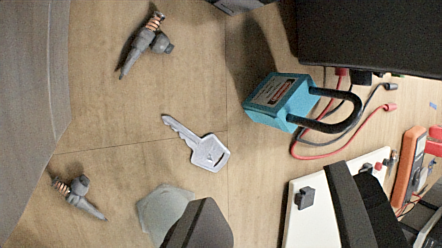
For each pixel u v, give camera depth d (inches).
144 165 6.79
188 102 6.96
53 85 3.48
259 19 7.31
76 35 5.16
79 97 5.60
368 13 5.08
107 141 6.18
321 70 8.92
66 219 5.98
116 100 6.07
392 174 14.32
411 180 13.88
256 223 9.19
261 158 8.54
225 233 3.12
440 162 23.44
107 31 5.52
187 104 6.96
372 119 11.33
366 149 11.62
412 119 14.42
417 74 4.27
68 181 5.86
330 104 8.96
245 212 8.80
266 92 7.20
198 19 6.50
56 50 3.63
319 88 6.16
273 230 9.74
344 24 5.93
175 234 2.51
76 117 5.67
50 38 3.11
